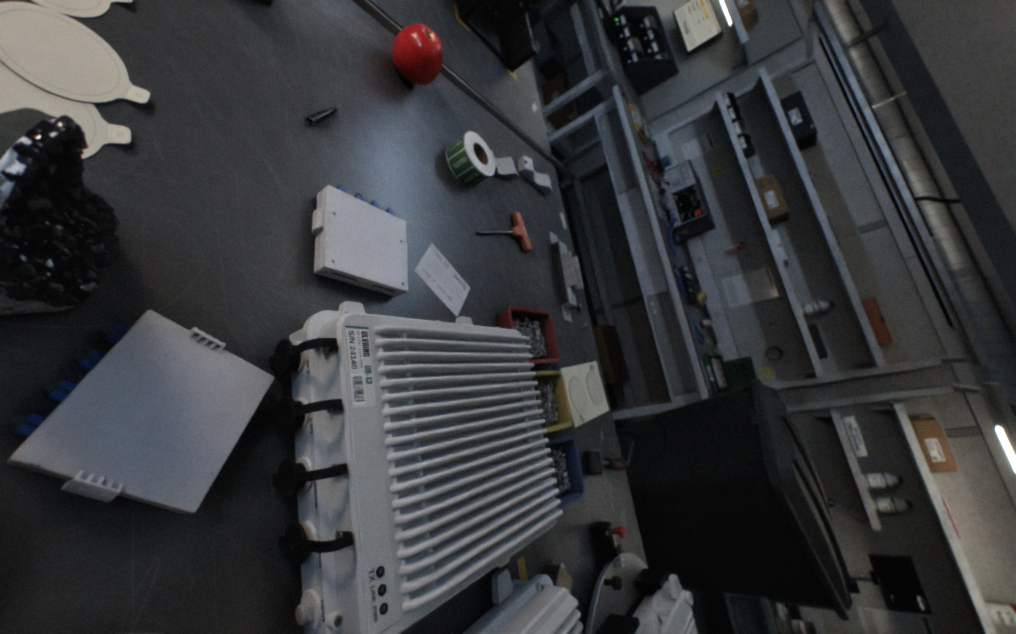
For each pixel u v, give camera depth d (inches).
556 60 136.75
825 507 56.96
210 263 15.02
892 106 180.66
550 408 30.37
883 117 181.51
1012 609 74.10
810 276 100.68
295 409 14.08
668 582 32.20
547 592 21.05
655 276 96.12
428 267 24.74
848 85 86.38
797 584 53.95
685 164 106.39
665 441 67.77
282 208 18.01
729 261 111.84
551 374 30.61
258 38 19.55
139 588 11.22
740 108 115.56
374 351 15.78
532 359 31.36
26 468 10.16
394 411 15.28
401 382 15.80
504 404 21.36
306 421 14.56
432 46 26.34
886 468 89.24
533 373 23.64
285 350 14.92
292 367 15.03
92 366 11.38
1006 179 80.29
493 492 18.63
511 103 42.98
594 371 40.49
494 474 19.22
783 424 58.78
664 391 120.47
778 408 61.18
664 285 94.66
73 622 10.15
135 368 11.72
